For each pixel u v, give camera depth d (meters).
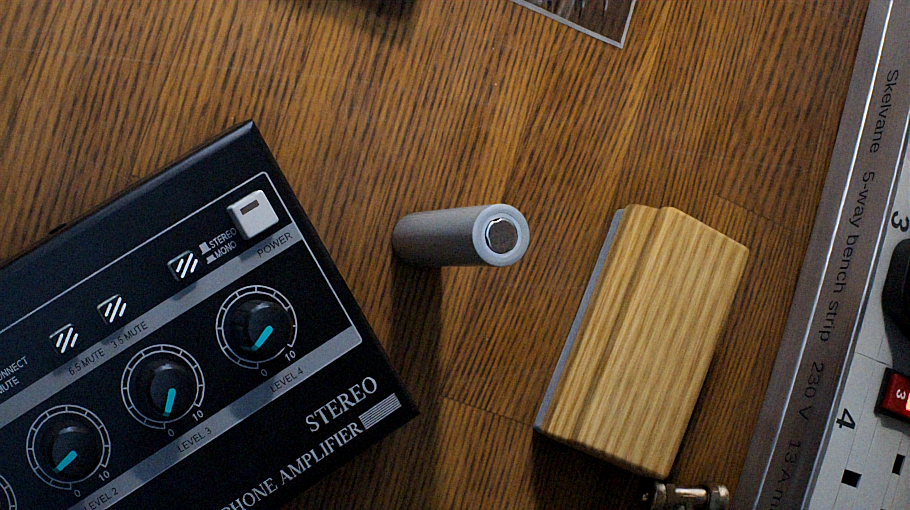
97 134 0.393
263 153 0.382
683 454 0.480
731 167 0.488
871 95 0.496
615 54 0.468
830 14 0.509
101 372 0.363
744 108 0.491
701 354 0.443
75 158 0.391
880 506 0.467
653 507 0.461
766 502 0.469
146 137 0.400
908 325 0.461
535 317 0.455
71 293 0.359
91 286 0.362
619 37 0.468
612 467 0.467
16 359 0.353
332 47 0.424
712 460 0.485
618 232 0.455
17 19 0.383
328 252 0.393
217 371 0.377
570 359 0.447
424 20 0.438
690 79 0.481
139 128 0.399
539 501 0.456
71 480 0.359
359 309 0.395
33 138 0.385
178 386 0.357
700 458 0.483
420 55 0.437
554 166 0.458
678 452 0.479
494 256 0.376
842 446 0.459
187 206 0.373
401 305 0.434
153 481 0.369
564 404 0.440
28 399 0.354
